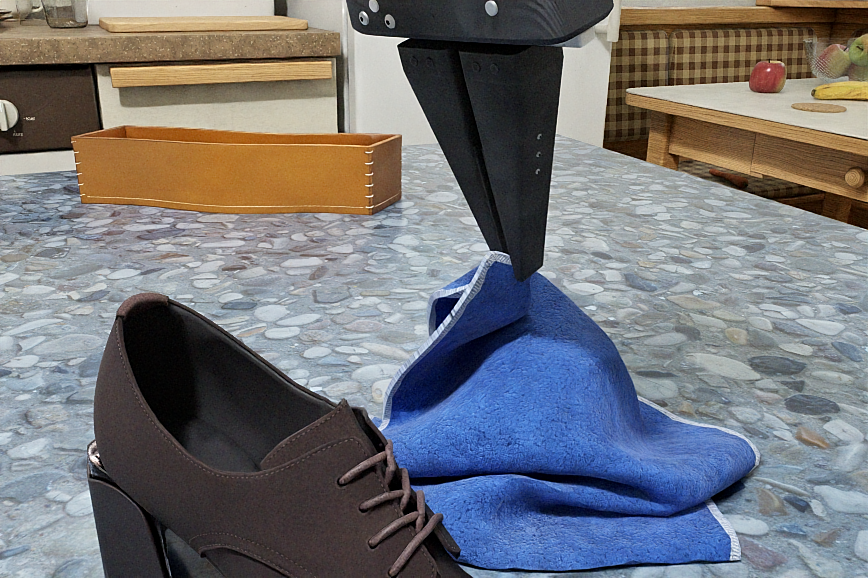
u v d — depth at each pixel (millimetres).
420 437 411
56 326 628
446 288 453
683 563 381
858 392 542
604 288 719
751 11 2466
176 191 936
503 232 393
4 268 750
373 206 930
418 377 460
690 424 485
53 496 424
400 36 354
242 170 914
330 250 810
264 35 1346
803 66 2628
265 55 1357
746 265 782
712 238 863
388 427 461
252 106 1396
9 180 1067
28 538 392
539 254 404
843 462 463
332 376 555
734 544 382
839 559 385
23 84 1235
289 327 631
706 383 552
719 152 1607
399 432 423
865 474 452
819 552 389
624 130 2377
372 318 650
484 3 306
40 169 1290
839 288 726
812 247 837
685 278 746
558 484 400
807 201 2220
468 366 467
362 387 540
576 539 385
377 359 580
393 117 1470
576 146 1329
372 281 729
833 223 922
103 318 644
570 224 906
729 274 757
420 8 333
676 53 2408
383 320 646
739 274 758
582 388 413
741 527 406
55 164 1297
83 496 424
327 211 935
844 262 794
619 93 2344
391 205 972
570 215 940
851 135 1262
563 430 397
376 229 879
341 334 620
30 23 1541
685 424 487
